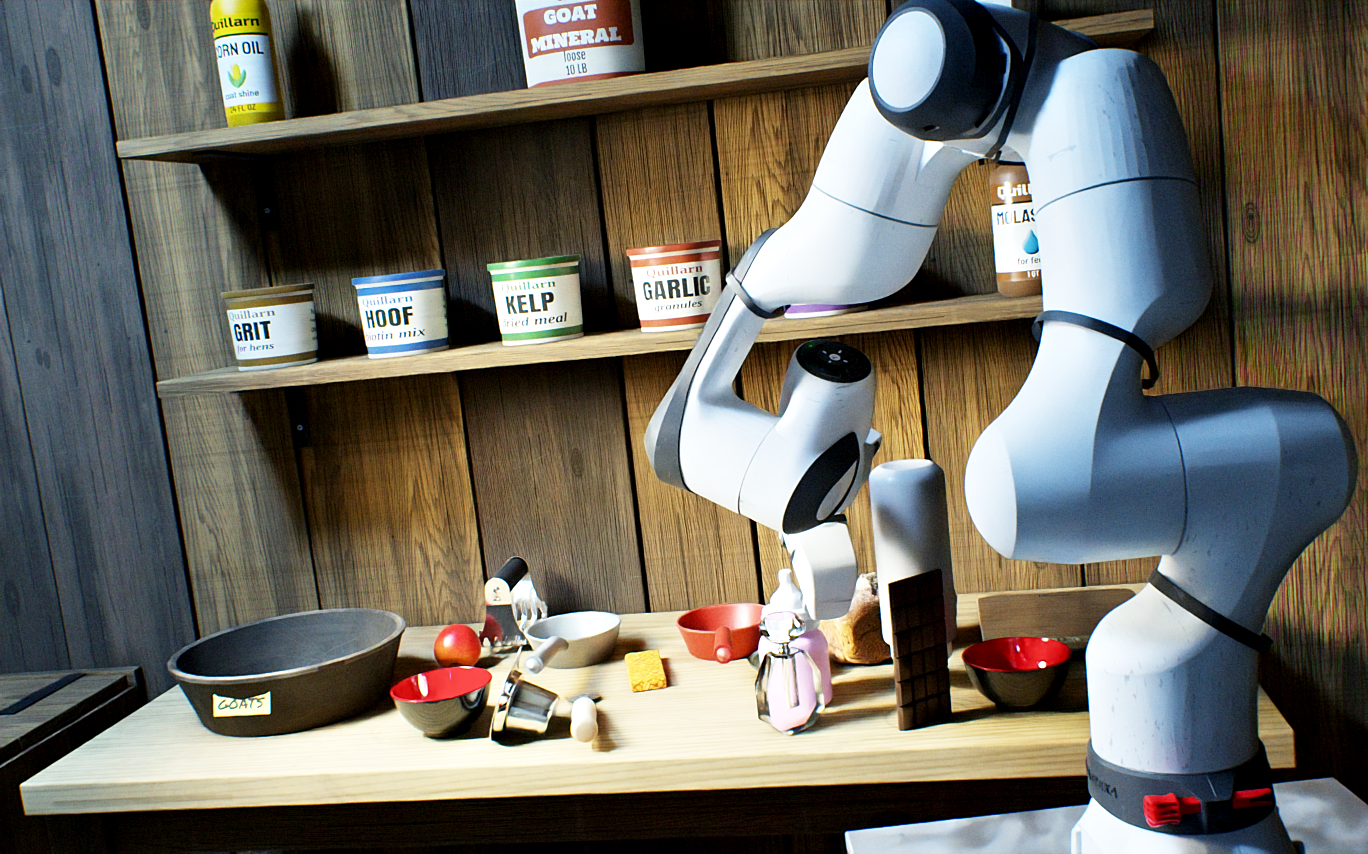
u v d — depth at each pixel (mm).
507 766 1455
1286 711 1874
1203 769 909
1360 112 1741
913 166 1086
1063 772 1363
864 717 1480
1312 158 1758
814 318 1713
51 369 2080
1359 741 1865
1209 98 1768
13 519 2135
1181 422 895
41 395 2090
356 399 2014
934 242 1848
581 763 1442
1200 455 883
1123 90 925
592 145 1909
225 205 1999
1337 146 1751
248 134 1765
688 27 1853
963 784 1422
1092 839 956
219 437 2059
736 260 1896
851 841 1179
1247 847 893
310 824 1548
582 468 1977
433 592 2043
